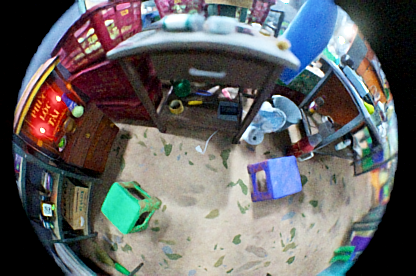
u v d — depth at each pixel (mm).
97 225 570
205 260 551
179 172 818
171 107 783
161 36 261
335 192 693
